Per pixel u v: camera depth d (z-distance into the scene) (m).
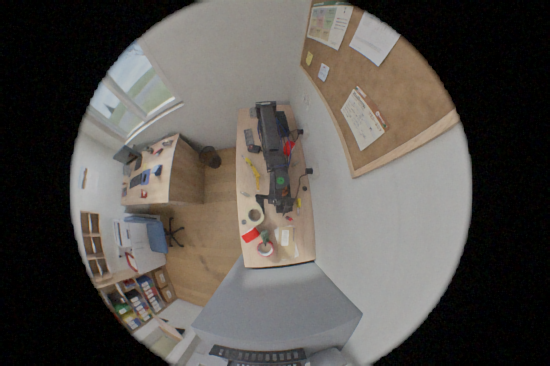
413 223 0.102
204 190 1.544
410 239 0.102
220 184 1.561
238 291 0.429
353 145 0.285
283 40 0.300
